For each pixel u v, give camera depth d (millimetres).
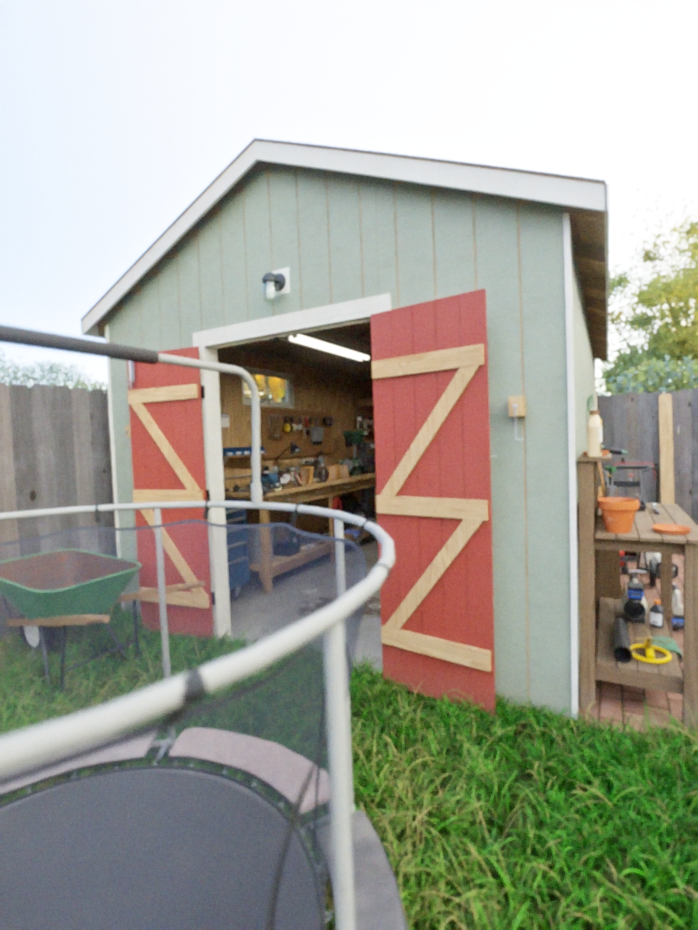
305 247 2696
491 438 2247
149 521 3254
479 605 2170
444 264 2311
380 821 1549
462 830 1498
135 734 417
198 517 3123
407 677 2429
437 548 2285
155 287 3321
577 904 1245
